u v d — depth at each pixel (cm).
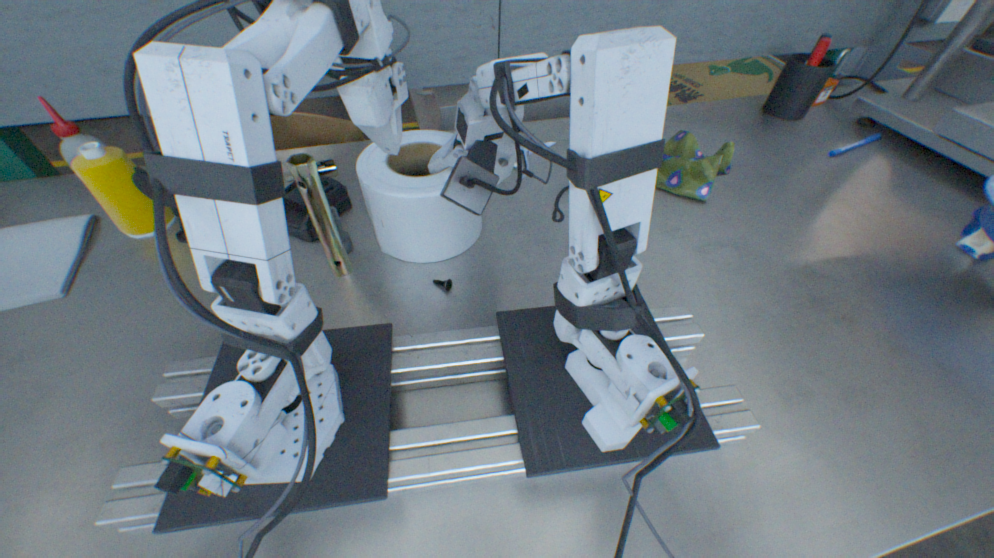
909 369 41.6
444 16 61.9
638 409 27.5
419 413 37.6
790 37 80.5
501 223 56.8
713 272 50.8
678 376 26.4
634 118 22.5
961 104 75.9
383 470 29.8
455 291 48.0
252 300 24.9
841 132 76.8
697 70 115.4
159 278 48.7
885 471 34.7
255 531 31.0
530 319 39.5
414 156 52.2
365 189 45.2
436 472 30.3
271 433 28.4
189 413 36.4
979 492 33.7
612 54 20.0
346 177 64.0
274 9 26.1
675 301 47.4
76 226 53.0
